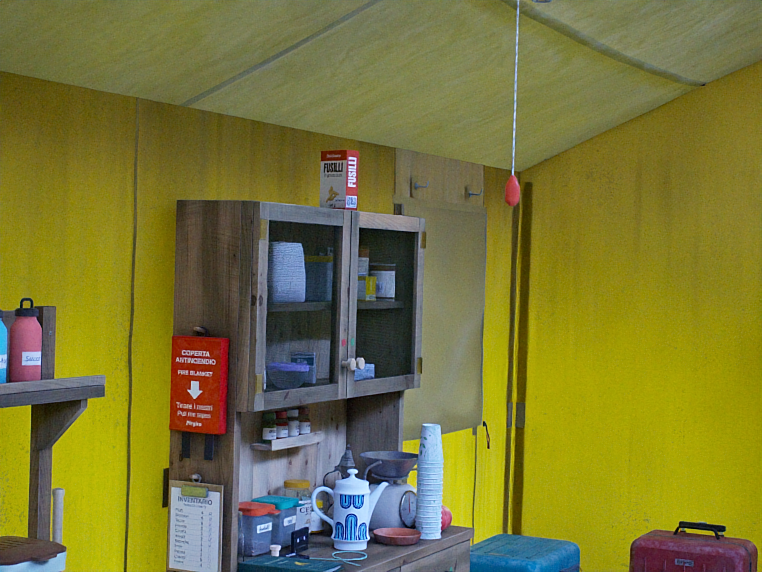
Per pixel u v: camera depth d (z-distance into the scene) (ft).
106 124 11.968
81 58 11.078
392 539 13.803
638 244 19.516
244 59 12.274
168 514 12.582
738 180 18.912
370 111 14.964
